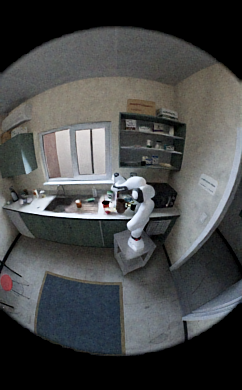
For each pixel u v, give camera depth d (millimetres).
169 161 1458
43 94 806
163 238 1635
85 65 476
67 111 1055
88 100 1003
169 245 1426
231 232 1166
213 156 626
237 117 201
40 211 1221
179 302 623
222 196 553
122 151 1389
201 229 788
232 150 386
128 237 1135
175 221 1335
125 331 330
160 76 660
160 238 1762
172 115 910
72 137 1292
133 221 855
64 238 1492
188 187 1077
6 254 918
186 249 972
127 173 1569
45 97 850
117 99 1018
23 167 1100
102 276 1195
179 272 1119
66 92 882
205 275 870
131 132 1129
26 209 1216
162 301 731
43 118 1044
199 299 509
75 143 1363
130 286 1042
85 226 1319
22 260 1057
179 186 1284
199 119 670
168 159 1443
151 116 905
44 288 770
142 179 789
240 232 882
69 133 1275
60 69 416
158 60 337
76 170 1552
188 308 452
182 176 1201
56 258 1360
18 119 813
